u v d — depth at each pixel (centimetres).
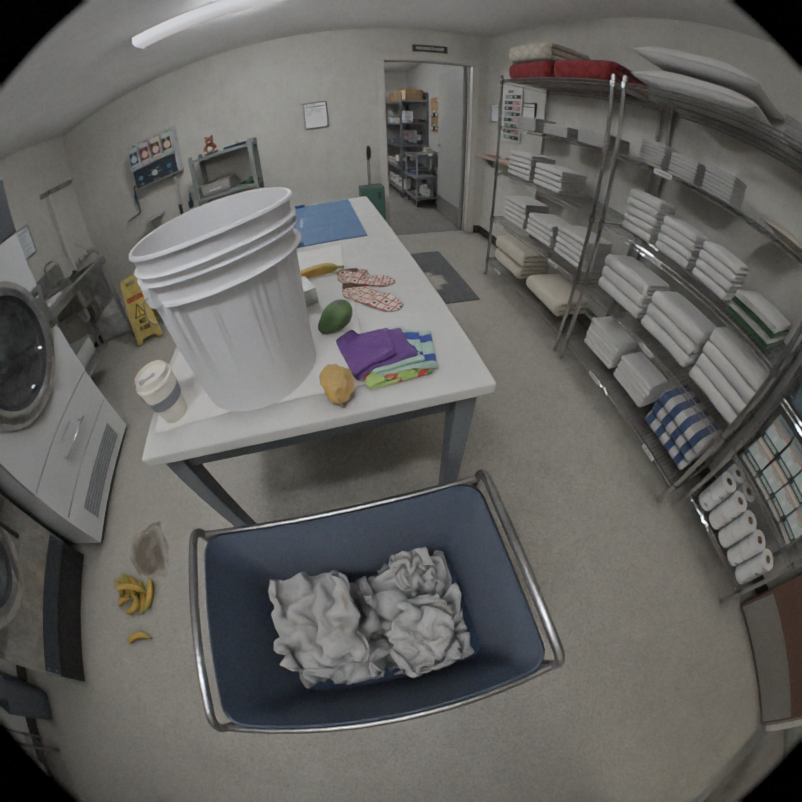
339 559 93.1
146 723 58.4
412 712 42.2
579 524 131.2
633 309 140.9
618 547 121.3
